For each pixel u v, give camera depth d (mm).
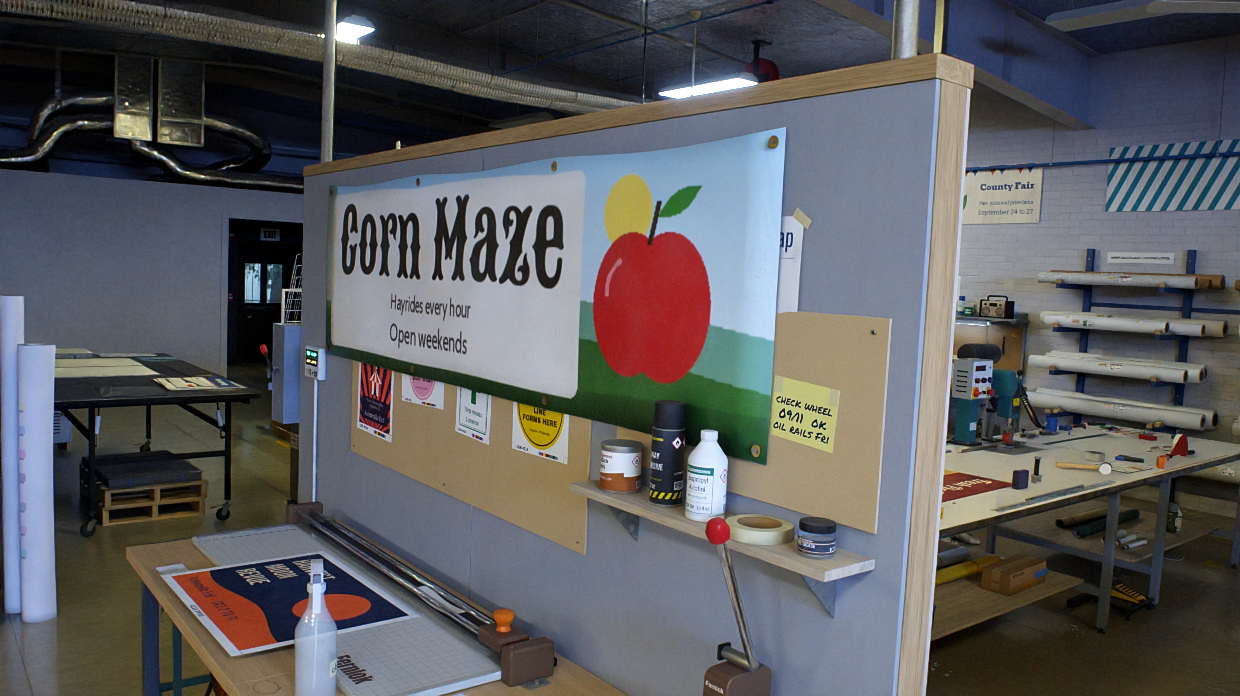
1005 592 4782
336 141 16585
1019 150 9322
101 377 6697
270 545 2927
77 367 7161
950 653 4654
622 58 10506
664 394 1920
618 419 2050
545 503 2299
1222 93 7795
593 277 2110
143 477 6297
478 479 2557
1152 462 5505
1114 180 8577
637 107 2004
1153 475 5094
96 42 10921
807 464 1644
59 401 5565
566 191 2196
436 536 2772
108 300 11509
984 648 4736
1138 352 8445
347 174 3269
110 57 11655
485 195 2490
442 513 2740
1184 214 8116
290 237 16214
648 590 2002
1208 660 4664
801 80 1646
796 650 1677
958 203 1502
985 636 4904
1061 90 8425
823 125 1614
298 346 3658
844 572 1489
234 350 15788
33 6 6818
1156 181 8284
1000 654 4663
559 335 2228
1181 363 7990
